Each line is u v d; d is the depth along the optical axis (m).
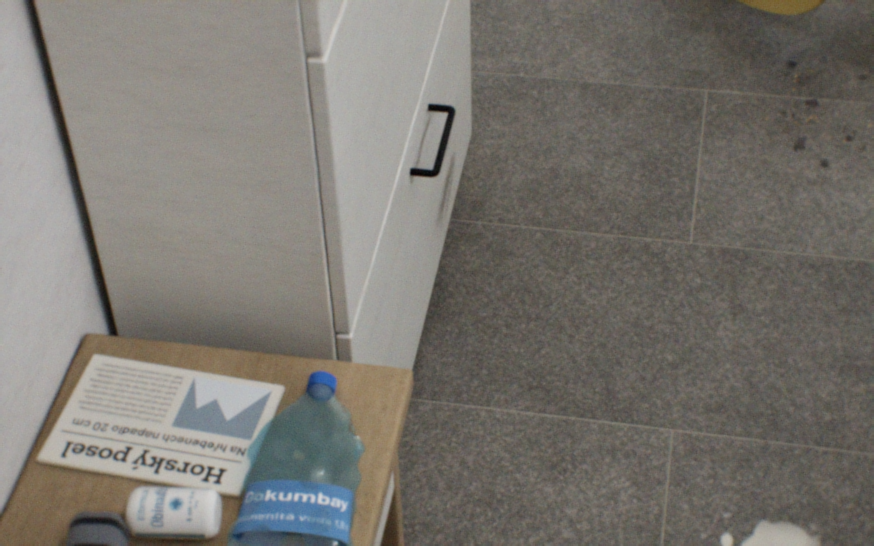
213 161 1.615
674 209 2.540
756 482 2.163
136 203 1.676
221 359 1.722
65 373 1.724
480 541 2.108
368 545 1.551
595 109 2.717
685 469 2.181
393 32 1.824
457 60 2.338
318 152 1.584
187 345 1.738
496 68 2.803
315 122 1.557
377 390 1.685
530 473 2.183
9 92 1.511
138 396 1.680
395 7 1.820
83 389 1.689
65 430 1.651
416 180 2.090
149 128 1.599
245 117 1.566
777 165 2.604
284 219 1.655
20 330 1.593
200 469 1.610
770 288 2.413
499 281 2.440
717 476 2.172
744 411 2.249
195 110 1.571
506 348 2.344
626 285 2.426
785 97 2.723
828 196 2.550
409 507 2.149
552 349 2.340
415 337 2.223
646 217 2.529
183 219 1.681
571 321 2.378
